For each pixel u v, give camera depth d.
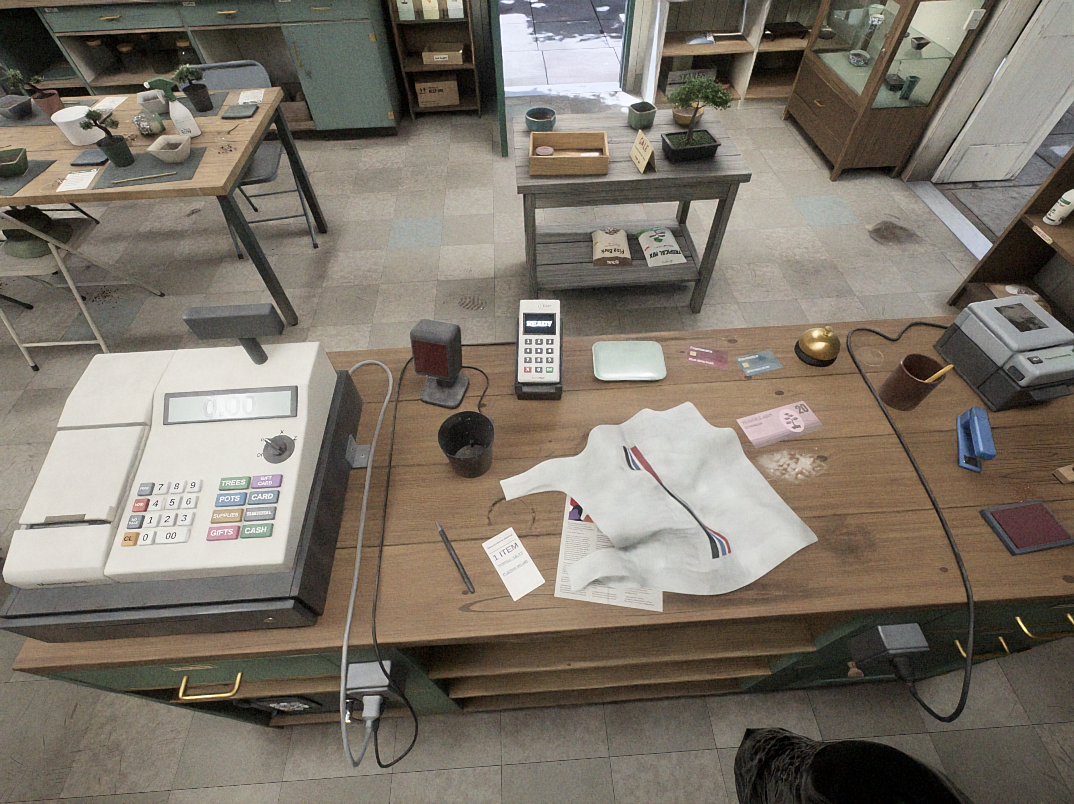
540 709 1.502
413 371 1.092
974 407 0.951
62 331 2.527
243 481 0.748
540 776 1.405
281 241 2.951
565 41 4.804
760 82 3.937
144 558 0.702
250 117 2.246
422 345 0.932
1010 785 1.373
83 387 0.819
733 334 1.140
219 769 1.430
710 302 2.560
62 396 2.272
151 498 0.743
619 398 1.036
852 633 0.913
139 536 0.717
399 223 3.037
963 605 0.799
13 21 3.259
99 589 0.716
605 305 2.563
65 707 1.530
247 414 0.800
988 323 0.972
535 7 5.428
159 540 0.708
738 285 2.635
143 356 0.858
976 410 0.946
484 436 0.944
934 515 0.869
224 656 0.768
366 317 2.545
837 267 2.707
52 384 2.316
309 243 2.933
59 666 0.755
